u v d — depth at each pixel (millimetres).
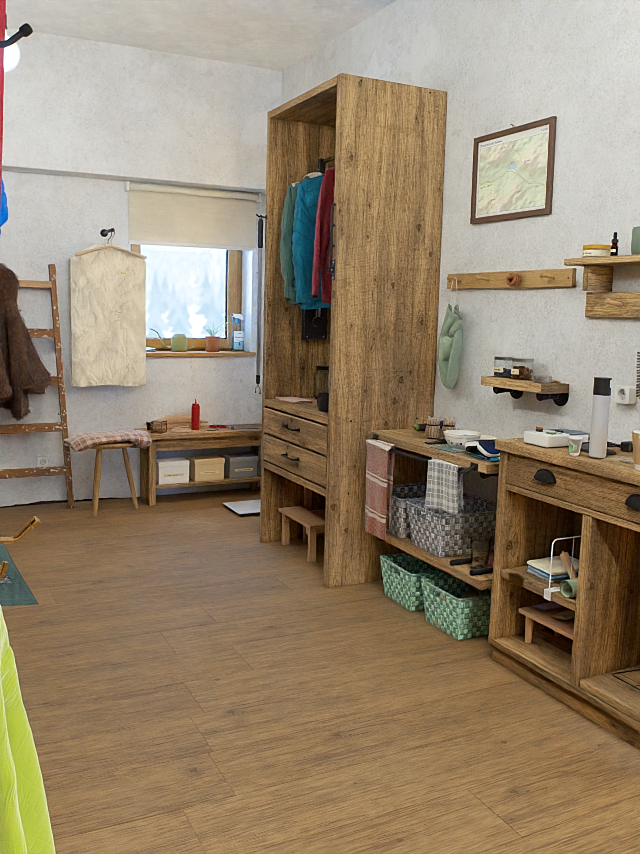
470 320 3593
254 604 3504
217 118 5139
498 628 2935
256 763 2266
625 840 1953
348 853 1890
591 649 2567
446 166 3705
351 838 1946
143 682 2741
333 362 3595
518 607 2965
